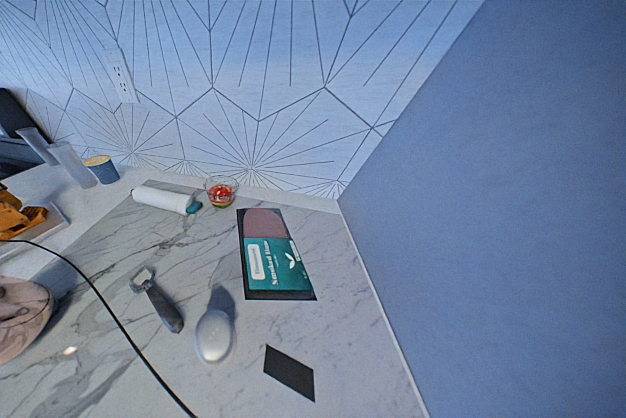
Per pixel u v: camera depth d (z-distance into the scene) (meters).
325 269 0.279
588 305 0.100
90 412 0.167
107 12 0.306
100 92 0.434
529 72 0.142
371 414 0.162
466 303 0.153
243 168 0.456
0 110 0.529
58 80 0.450
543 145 0.127
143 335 0.215
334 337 0.209
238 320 0.226
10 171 0.607
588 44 0.117
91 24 0.328
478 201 0.158
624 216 0.095
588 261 0.103
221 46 0.287
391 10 0.208
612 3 0.111
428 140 0.218
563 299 0.108
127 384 0.182
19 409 0.170
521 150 0.138
